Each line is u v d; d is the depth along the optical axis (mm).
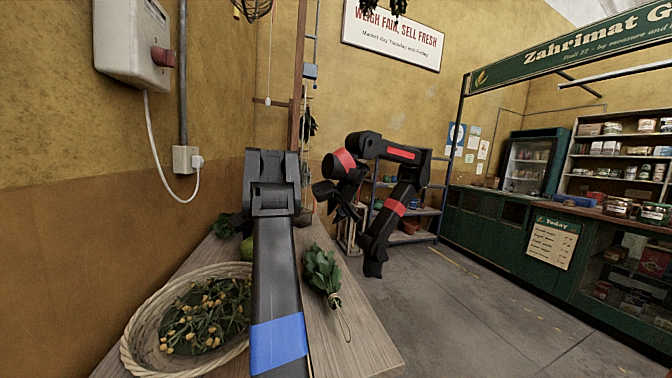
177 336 266
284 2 1690
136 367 213
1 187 151
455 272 1802
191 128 546
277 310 167
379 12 1966
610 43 1115
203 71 605
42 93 182
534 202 1525
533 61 1536
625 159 2050
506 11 2572
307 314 372
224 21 774
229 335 289
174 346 259
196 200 600
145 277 363
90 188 246
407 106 2320
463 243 2154
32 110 174
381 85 2157
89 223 246
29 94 170
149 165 371
